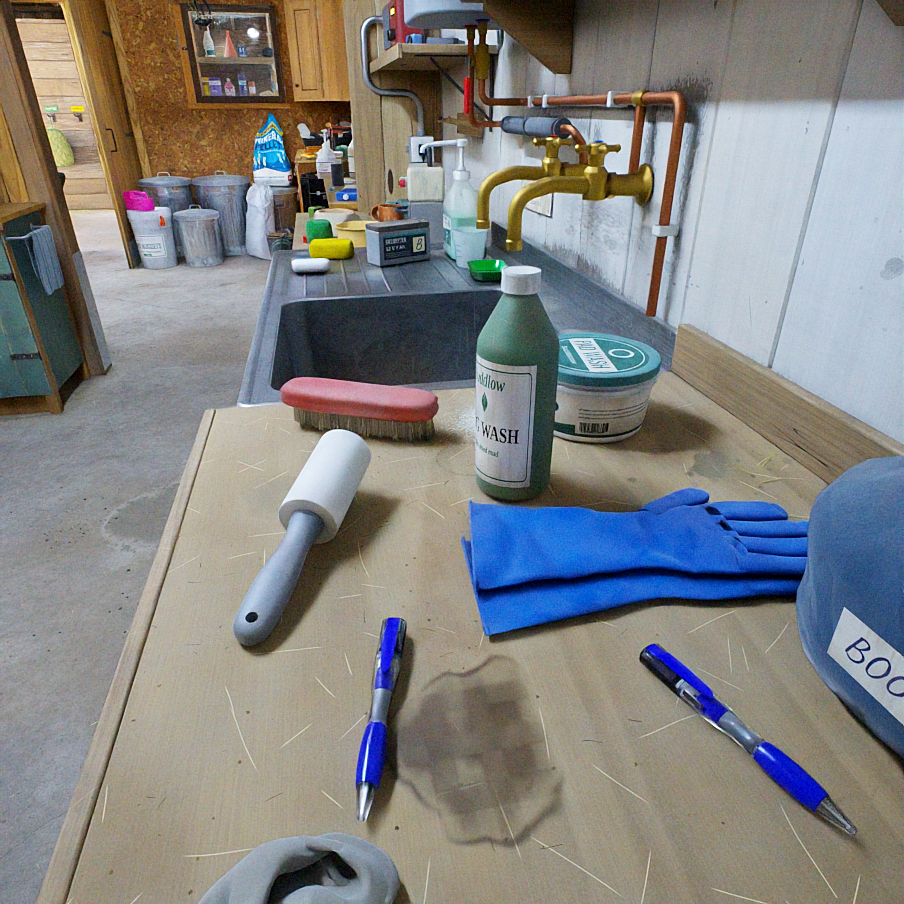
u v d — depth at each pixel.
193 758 0.370
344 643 0.449
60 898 0.304
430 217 1.800
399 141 2.414
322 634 0.457
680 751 0.373
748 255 0.751
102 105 5.122
